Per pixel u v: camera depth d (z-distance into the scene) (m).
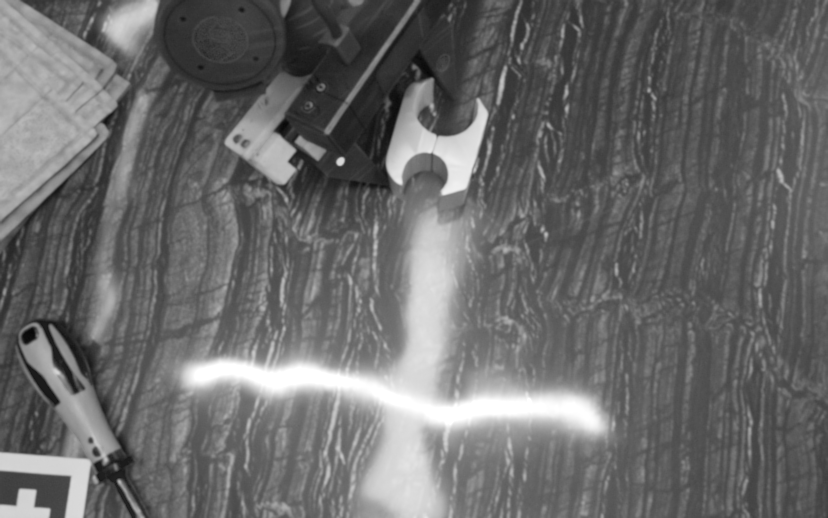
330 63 0.413
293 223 0.539
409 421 0.512
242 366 0.521
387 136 0.549
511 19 0.565
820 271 0.527
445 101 0.554
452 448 0.509
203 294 0.530
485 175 0.543
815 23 0.561
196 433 0.513
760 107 0.550
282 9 0.404
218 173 0.546
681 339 0.520
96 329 0.527
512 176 0.543
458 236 0.535
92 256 0.536
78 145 0.535
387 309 0.527
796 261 0.529
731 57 0.557
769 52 0.557
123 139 0.552
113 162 0.549
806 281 0.526
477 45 0.561
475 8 0.567
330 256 0.534
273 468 0.508
